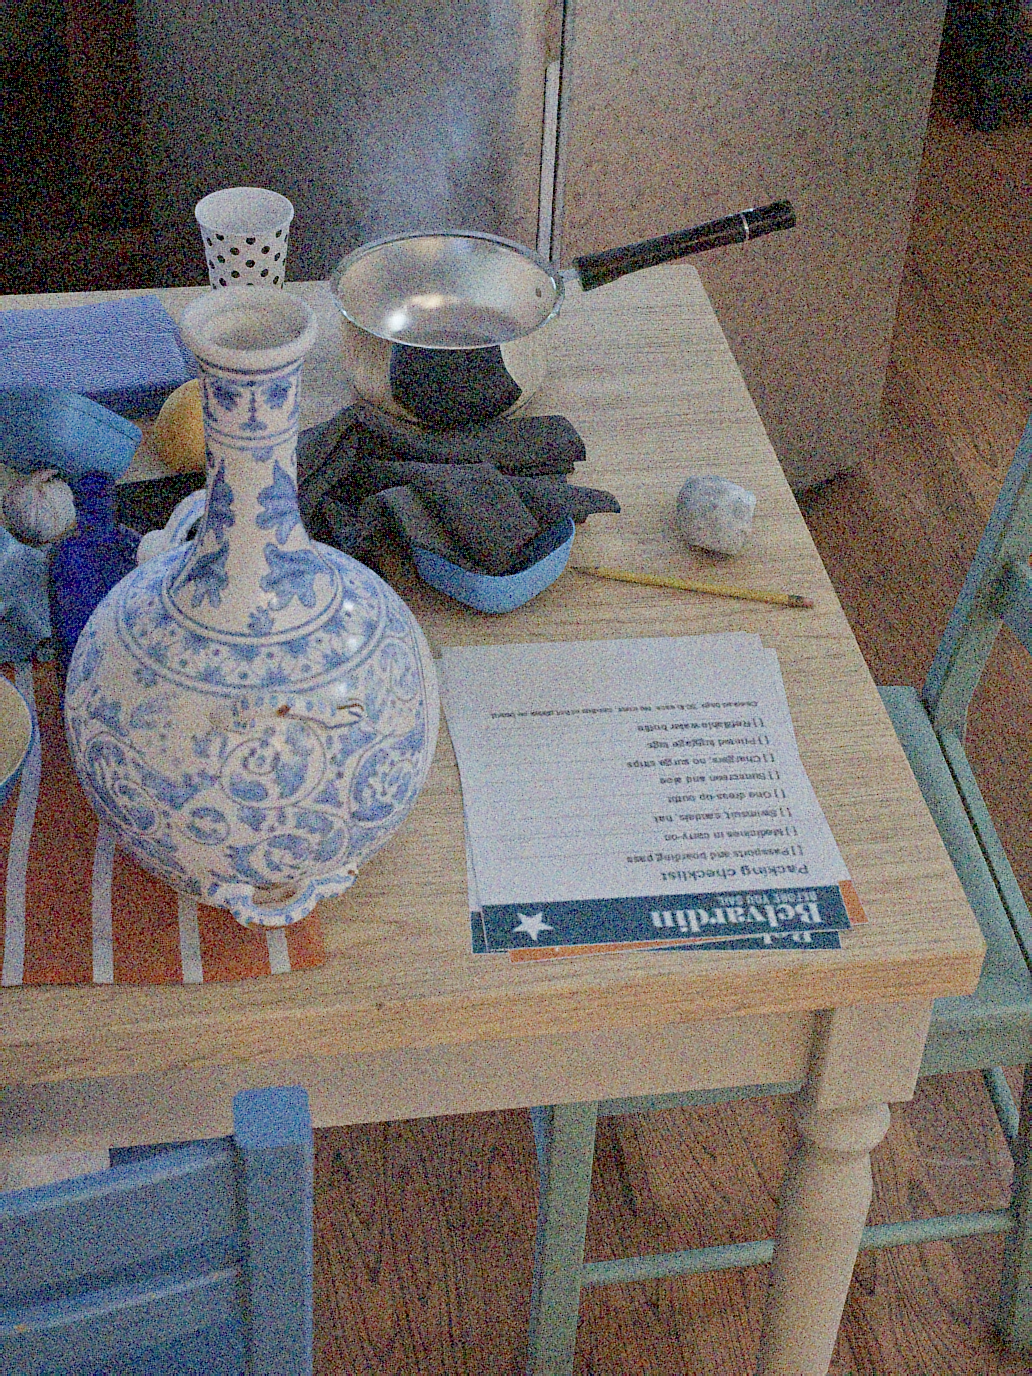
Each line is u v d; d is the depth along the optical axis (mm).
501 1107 1459
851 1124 1503
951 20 3965
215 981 1330
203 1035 1315
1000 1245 2146
